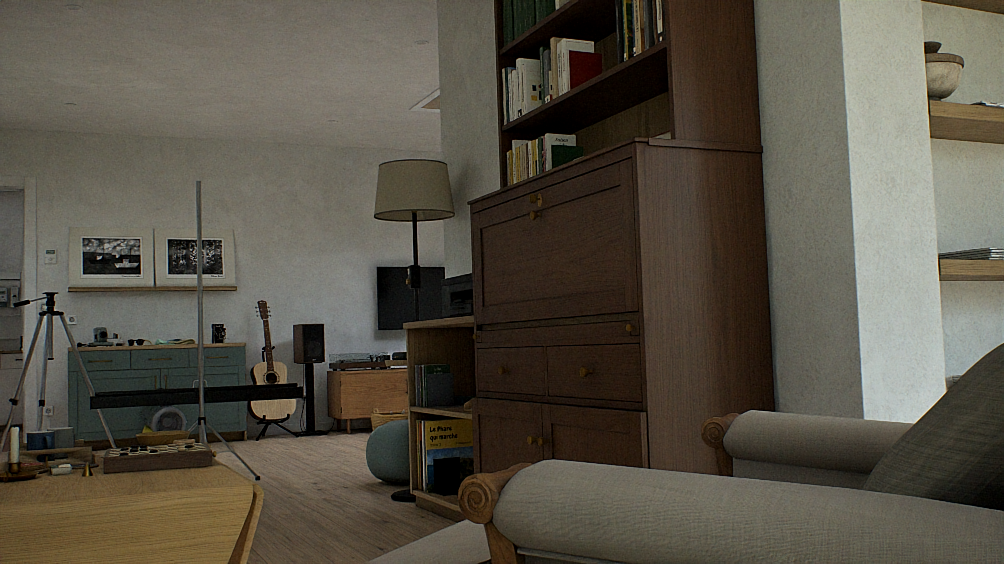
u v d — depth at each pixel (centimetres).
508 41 347.5
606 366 259.4
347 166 864.1
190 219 804.7
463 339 437.3
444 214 470.6
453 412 377.7
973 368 99.8
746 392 254.3
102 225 775.9
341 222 858.1
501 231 322.2
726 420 148.3
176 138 804.7
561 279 283.8
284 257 834.9
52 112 708.7
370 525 380.1
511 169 345.1
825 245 242.7
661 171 248.2
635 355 246.2
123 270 776.2
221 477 255.2
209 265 804.8
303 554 329.4
